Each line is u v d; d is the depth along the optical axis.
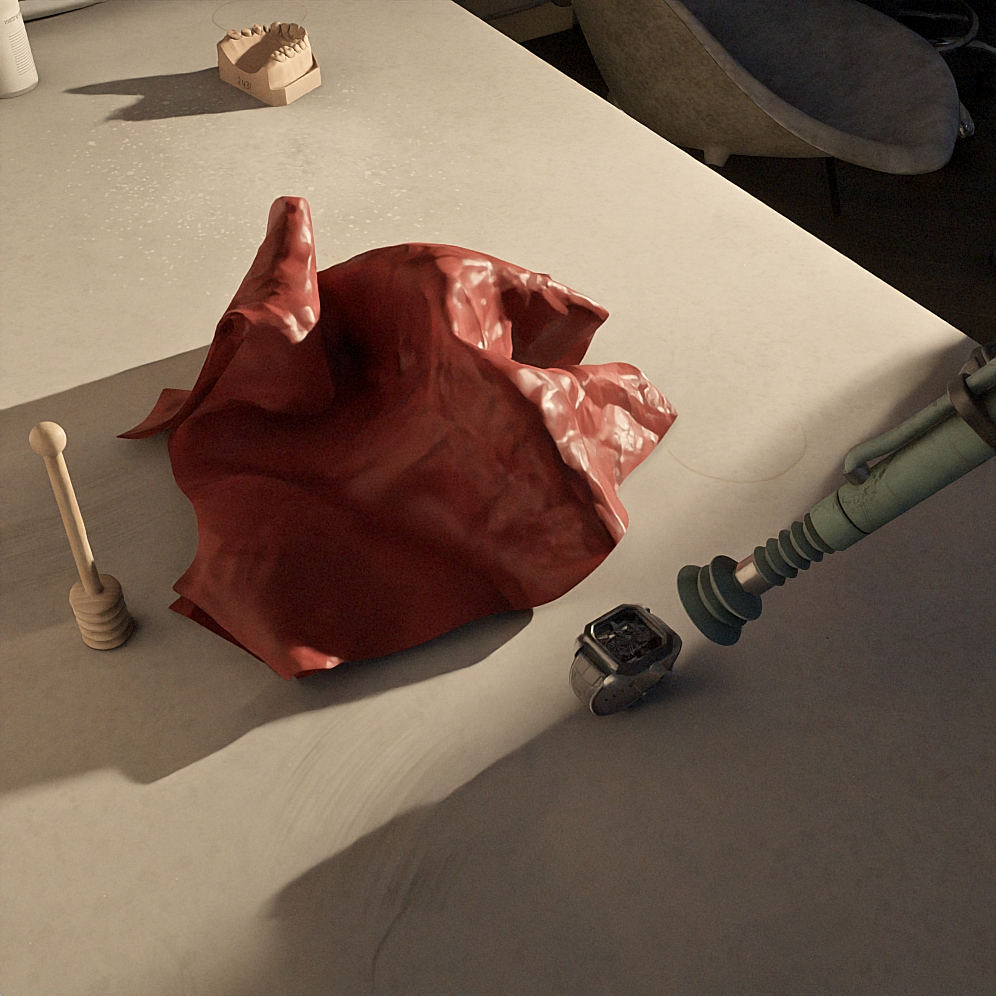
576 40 2.896
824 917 0.413
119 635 0.496
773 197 2.369
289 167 0.784
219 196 0.757
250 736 0.465
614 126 0.827
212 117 0.834
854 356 0.641
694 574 0.438
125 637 0.497
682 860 0.428
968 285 2.152
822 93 1.902
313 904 0.416
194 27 0.943
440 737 0.465
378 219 0.739
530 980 0.397
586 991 0.394
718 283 0.690
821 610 0.513
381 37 0.931
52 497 0.561
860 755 0.460
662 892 0.419
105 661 0.491
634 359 0.638
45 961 0.401
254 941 0.406
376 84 0.872
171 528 0.546
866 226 2.293
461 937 0.407
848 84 1.893
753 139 1.760
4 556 0.533
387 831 0.436
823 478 0.572
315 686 0.483
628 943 0.406
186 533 0.544
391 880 0.422
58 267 0.699
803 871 0.425
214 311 0.668
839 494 0.399
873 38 1.936
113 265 0.701
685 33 1.626
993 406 0.364
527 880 0.422
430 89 0.867
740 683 0.485
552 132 0.820
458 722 0.470
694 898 0.418
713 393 0.618
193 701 0.477
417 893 0.419
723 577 0.426
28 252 0.710
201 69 0.889
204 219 0.738
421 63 0.898
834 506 0.398
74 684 0.483
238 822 0.438
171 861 0.427
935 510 0.557
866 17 1.976
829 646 0.499
